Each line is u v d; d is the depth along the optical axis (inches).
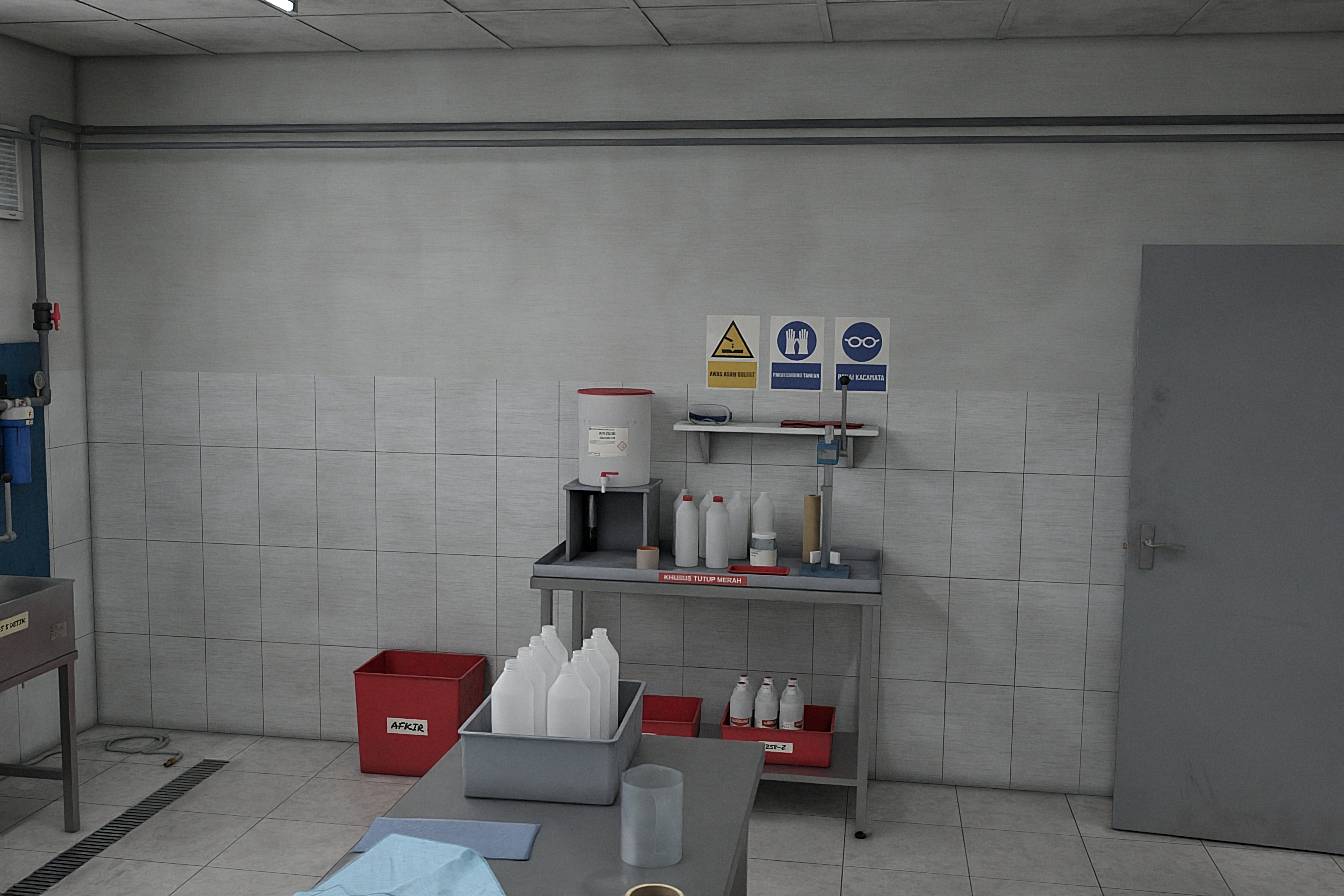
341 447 203.38
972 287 184.98
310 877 159.28
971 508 188.31
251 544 207.66
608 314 194.11
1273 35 175.00
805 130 186.50
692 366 192.85
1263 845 172.79
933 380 187.26
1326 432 164.84
